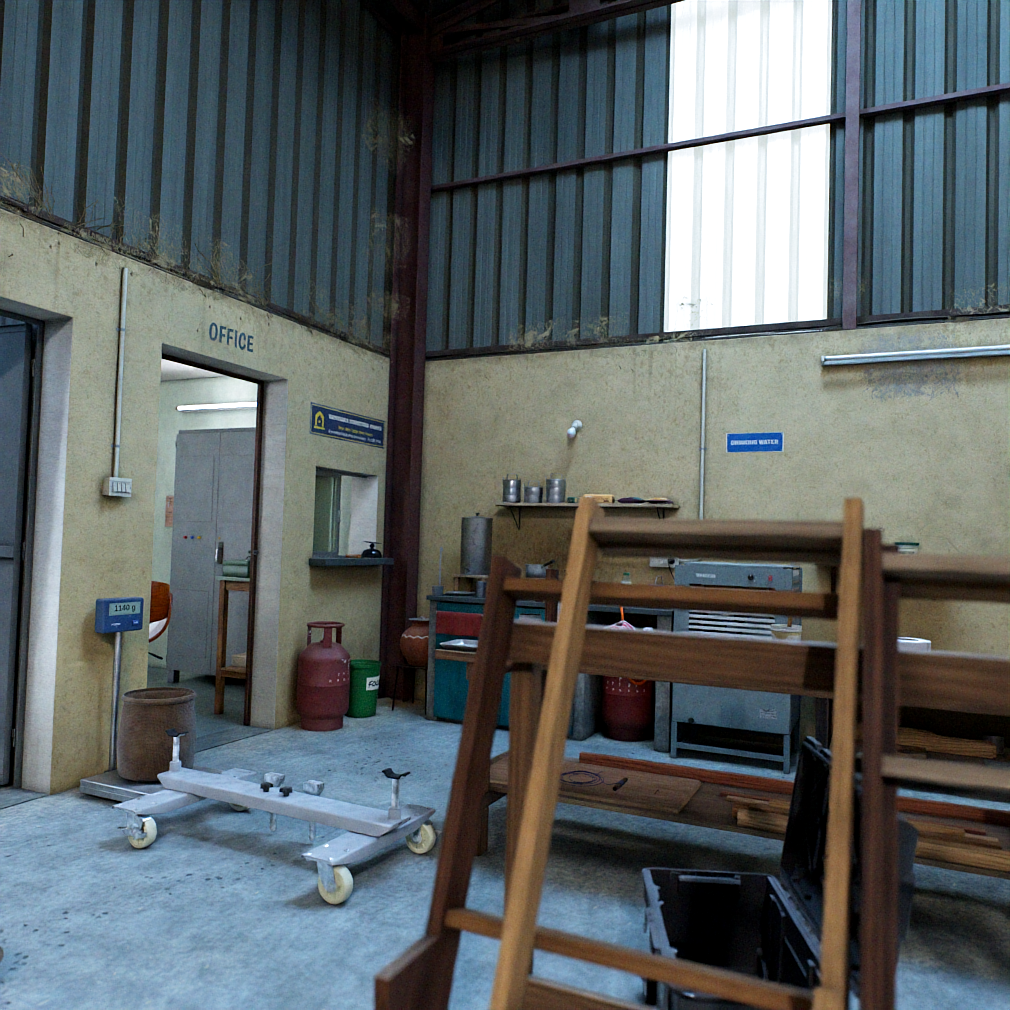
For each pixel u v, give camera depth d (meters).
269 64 4.943
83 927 2.412
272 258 4.986
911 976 2.274
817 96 5.058
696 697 4.489
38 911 2.504
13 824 3.227
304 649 5.009
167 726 3.554
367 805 3.580
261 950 2.310
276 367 4.881
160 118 4.232
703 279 5.301
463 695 5.180
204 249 4.497
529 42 5.937
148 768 3.515
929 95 4.794
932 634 4.572
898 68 4.871
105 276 3.814
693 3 5.412
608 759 3.413
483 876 2.862
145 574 4.038
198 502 6.261
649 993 2.060
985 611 4.470
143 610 4.030
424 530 5.974
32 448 3.700
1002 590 1.144
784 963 1.947
